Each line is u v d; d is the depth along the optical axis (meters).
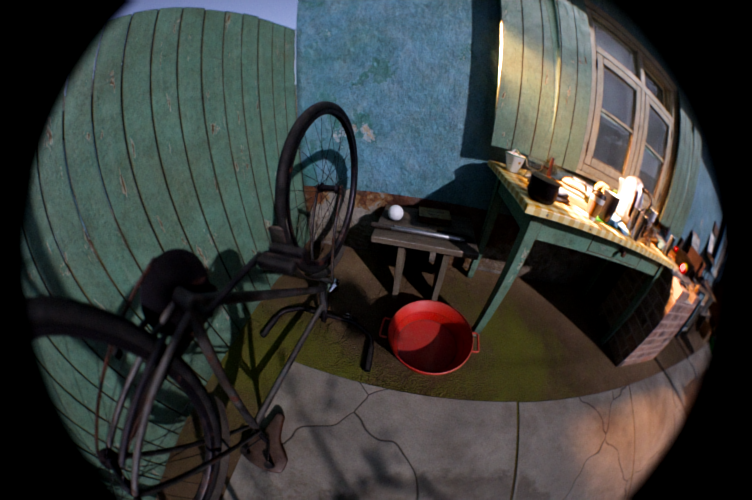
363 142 1.127
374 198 1.325
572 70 0.470
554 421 0.583
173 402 0.493
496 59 0.663
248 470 0.468
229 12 0.338
